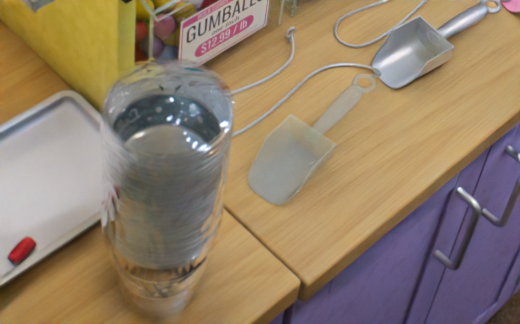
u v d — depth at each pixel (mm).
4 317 947
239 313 990
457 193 1289
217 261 1022
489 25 1337
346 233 1093
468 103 1242
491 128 1223
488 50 1307
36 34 1130
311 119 1185
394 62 1263
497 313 2056
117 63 1036
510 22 1347
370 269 1229
